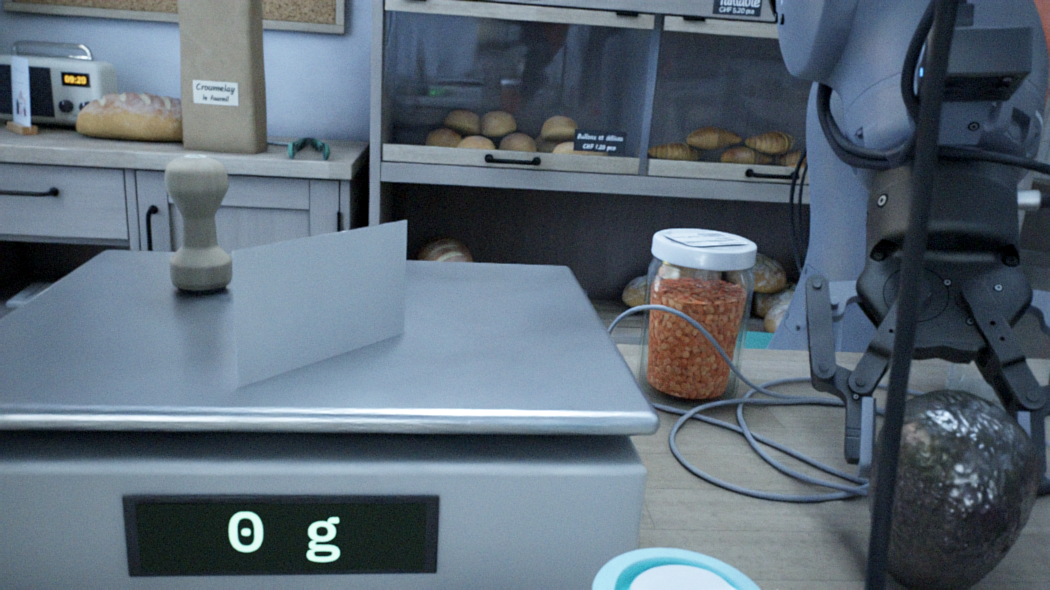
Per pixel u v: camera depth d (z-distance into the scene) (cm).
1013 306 41.7
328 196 171.6
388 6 161.8
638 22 166.3
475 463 33.1
